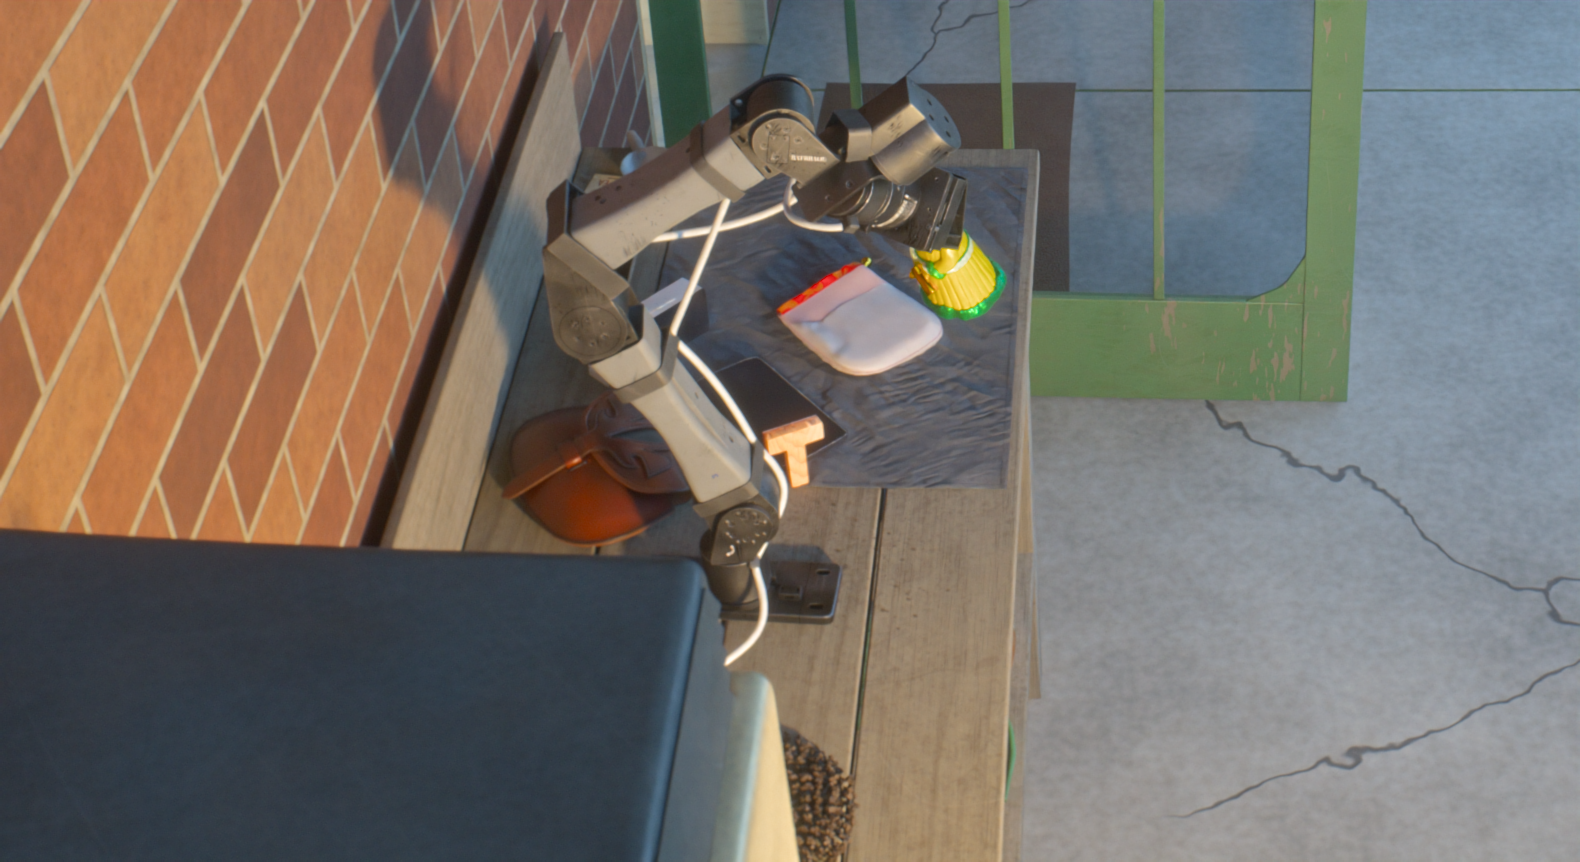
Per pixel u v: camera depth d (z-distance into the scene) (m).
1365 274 4.289
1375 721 3.440
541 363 2.721
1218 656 3.538
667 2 3.623
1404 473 3.872
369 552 1.225
